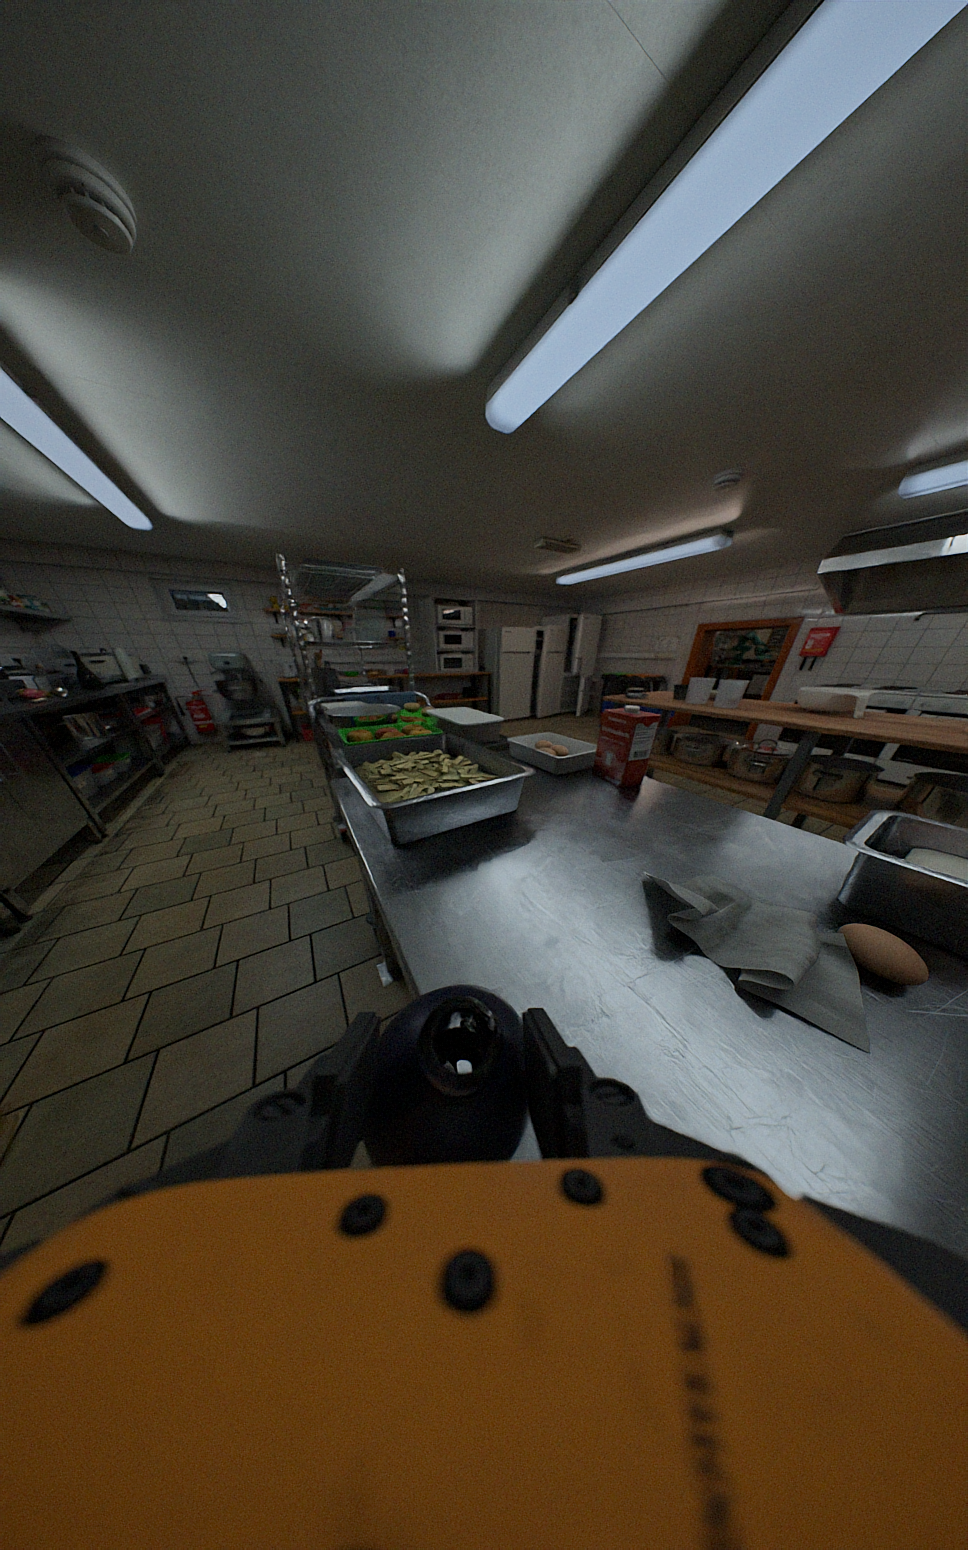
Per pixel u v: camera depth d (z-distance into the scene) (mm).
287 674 3306
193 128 510
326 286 730
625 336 846
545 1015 103
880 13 374
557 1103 73
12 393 931
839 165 549
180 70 459
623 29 429
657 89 474
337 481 1564
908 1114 192
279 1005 898
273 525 2107
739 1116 191
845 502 1786
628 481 1565
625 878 392
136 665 2752
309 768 2729
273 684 3584
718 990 262
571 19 422
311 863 1501
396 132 514
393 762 641
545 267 694
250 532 2230
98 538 2346
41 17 421
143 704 2744
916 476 1431
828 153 536
